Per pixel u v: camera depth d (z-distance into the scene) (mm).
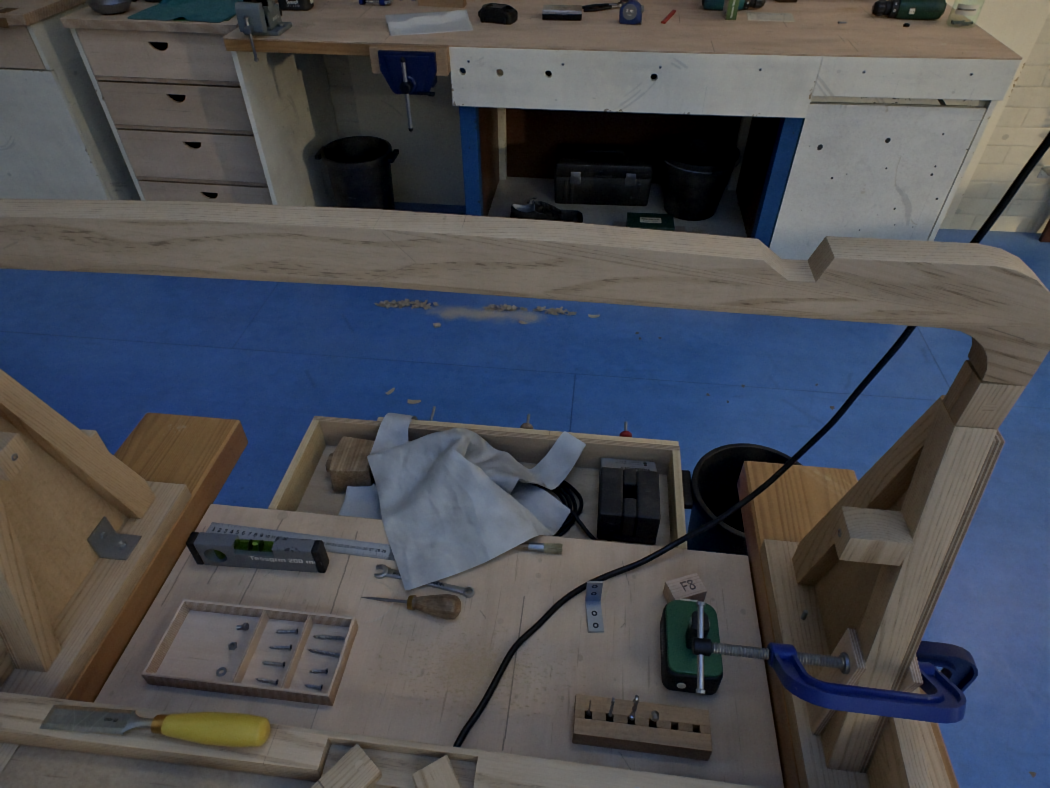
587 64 2046
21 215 516
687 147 2776
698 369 2310
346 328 2498
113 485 936
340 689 889
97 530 939
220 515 1102
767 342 2418
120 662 920
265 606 979
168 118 2495
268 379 2286
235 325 2516
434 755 734
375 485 1230
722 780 806
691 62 2008
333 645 930
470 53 2065
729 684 891
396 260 500
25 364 2354
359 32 2160
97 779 742
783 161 2190
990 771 1376
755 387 2240
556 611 970
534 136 2922
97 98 2694
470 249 486
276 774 736
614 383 2259
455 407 2178
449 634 945
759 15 2270
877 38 2061
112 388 2258
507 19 2208
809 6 2354
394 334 2469
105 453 916
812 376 2279
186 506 1057
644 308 2580
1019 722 1446
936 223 2266
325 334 2471
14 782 742
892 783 683
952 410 545
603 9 2335
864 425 2105
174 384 2271
